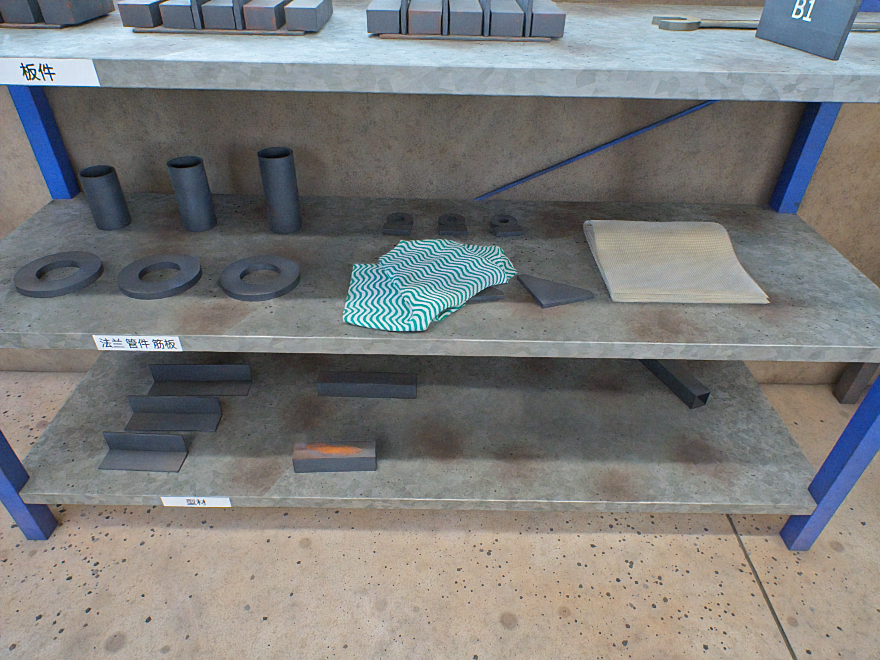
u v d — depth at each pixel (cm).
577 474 108.3
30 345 82.5
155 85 61.4
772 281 95.9
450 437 115.1
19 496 102.9
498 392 125.8
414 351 82.9
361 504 104.0
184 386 124.7
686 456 112.3
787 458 112.4
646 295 90.6
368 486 105.2
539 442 114.5
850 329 85.5
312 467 106.5
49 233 104.5
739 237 108.4
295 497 103.1
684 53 66.9
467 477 107.2
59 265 94.9
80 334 81.3
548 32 70.7
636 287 92.0
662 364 128.2
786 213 117.2
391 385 121.5
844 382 143.8
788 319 87.2
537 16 69.7
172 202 115.8
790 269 99.2
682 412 122.0
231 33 70.5
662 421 119.7
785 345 82.2
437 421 118.5
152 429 114.7
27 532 109.1
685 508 104.4
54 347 82.7
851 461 96.4
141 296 87.8
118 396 122.6
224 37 69.2
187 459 109.4
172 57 60.4
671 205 119.2
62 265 95.1
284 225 105.1
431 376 129.6
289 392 124.6
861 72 60.9
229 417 118.3
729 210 117.8
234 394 123.1
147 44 65.3
